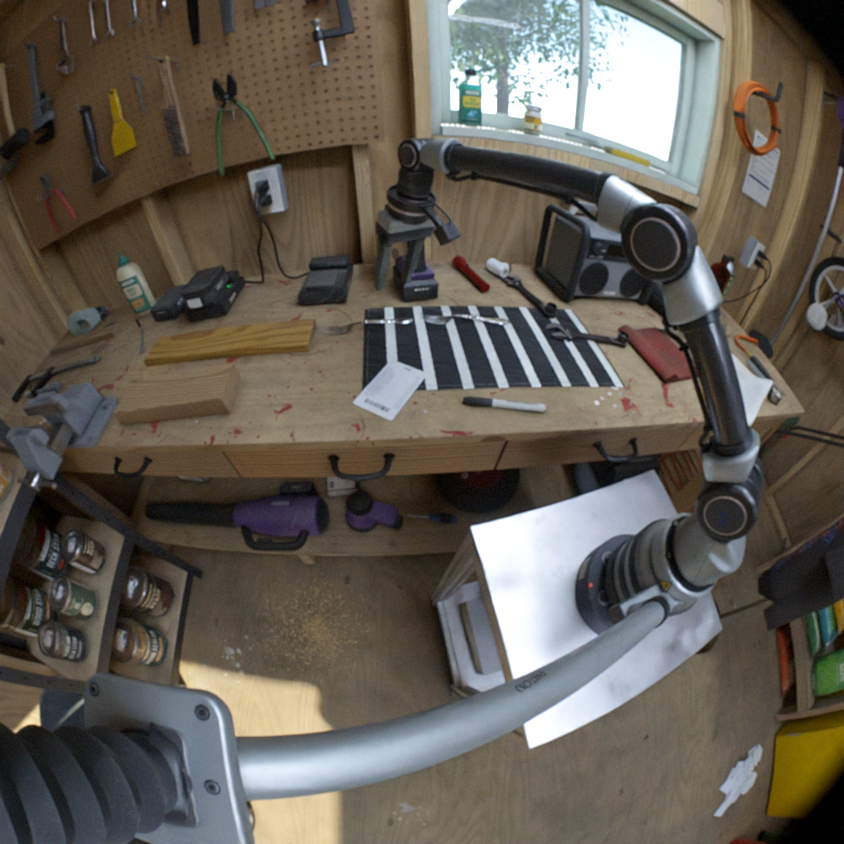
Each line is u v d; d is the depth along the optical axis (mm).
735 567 188
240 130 526
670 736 527
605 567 399
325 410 516
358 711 853
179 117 429
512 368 549
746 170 407
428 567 1184
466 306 681
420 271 652
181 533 1126
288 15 310
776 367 946
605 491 525
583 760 597
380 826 541
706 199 520
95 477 1127
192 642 1004
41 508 747
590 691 315
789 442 898
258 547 975
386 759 76
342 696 891
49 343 867
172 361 631
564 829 404
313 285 687
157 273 909
